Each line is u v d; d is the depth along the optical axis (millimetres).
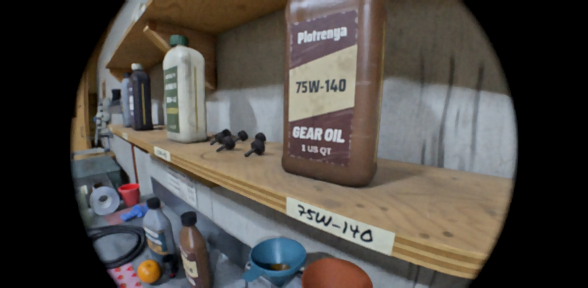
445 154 255
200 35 495
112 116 1900
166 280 523
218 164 249
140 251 618
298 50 189
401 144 290
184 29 459
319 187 182
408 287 304
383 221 125
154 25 401
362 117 168
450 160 252
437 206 144
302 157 204
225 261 632
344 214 135
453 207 141
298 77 193
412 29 256
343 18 160
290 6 186
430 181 201
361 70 161
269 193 177
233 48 495
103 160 1737
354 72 163
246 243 578
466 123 234
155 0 313
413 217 129
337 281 302
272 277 295
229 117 542
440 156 258
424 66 256
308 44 182
